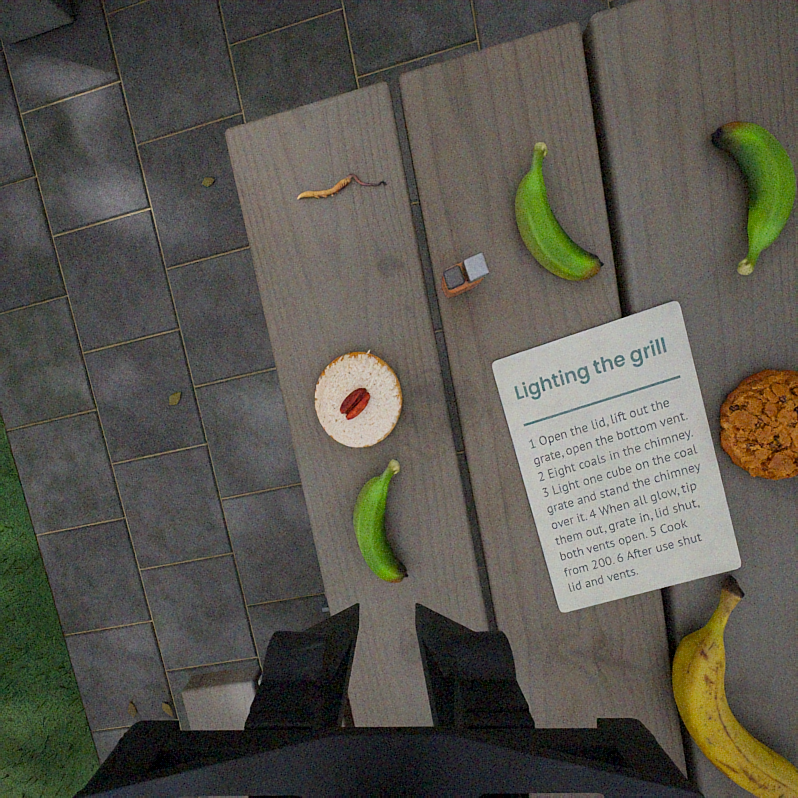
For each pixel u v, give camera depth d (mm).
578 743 114
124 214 1137
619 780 99
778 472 322
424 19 1011
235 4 1047
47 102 1121
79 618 1287
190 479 1201
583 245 335
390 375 351
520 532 366
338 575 386
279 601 1221
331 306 359
